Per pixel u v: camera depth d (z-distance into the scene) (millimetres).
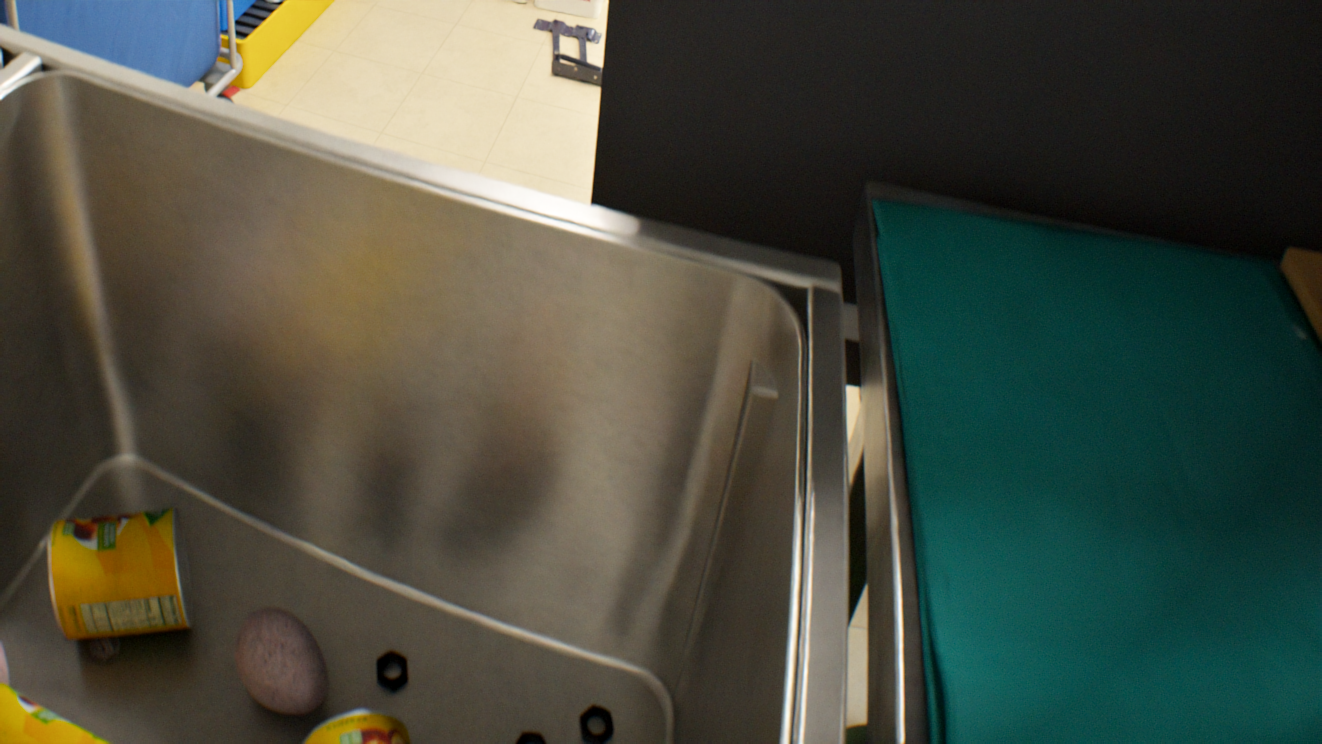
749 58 623
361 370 583
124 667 546
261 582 627
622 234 498
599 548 562
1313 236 491
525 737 533
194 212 594
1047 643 262
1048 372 386
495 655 594
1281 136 486
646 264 490
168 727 515
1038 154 567
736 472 478
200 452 673
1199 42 498
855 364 685
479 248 523
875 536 355
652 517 541
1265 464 308
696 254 486
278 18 2568
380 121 2365
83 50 1669
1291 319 392
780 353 455
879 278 467
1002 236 478
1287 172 490
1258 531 277
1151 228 547
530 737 533
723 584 497
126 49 1813
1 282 576
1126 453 336
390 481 606
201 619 592
